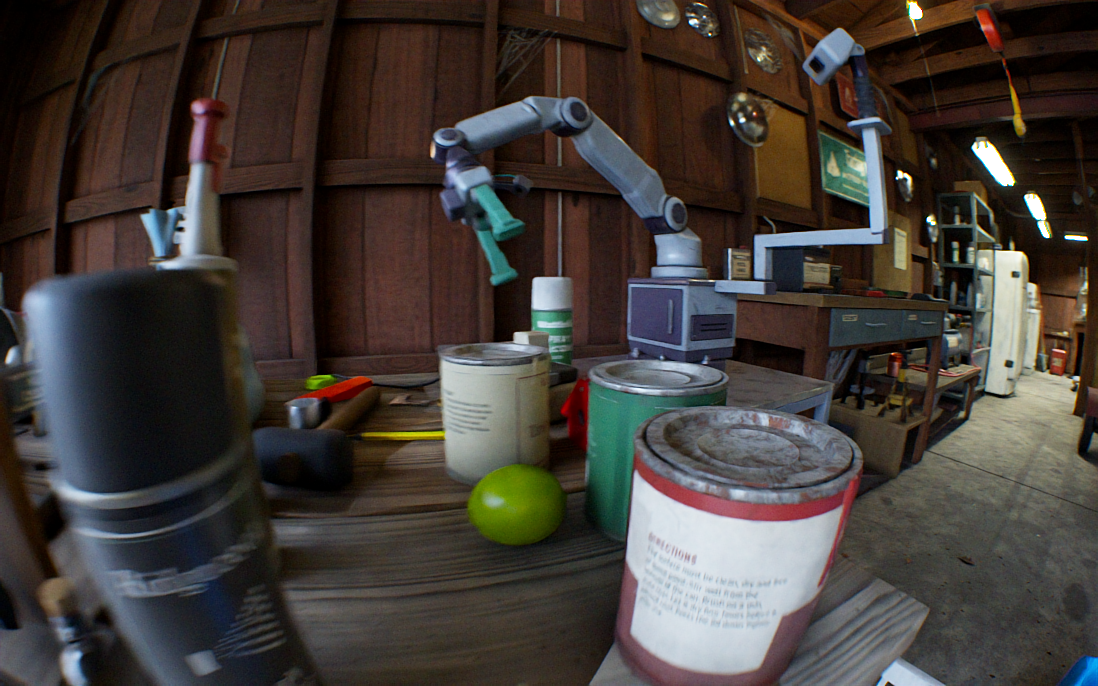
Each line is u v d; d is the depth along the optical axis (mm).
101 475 56
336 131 1256
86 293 53
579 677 169
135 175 1009
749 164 1687
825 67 441
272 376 1265
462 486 388
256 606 88
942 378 1847
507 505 271
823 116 1888
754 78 1700
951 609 668
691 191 1657
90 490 55
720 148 1732
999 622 501
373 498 353
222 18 971
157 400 69
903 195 2178
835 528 129
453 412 390
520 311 1554
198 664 67
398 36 1256
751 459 166
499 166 1408
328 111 1233
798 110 1830
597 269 1624
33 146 730
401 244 1391
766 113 1790
